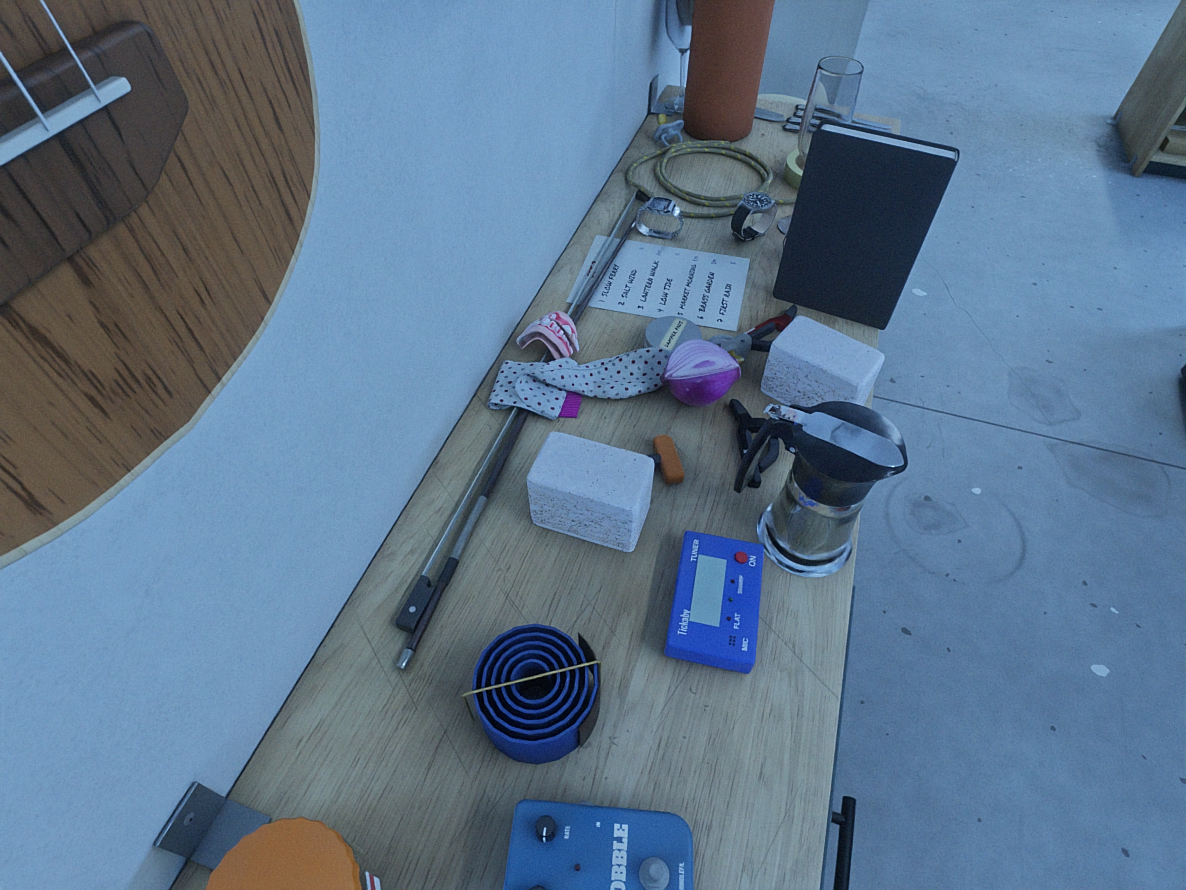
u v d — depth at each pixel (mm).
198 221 182
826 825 499
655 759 508
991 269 2305
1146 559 1593
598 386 740
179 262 179
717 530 636
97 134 146
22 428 150
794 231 778
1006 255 2357
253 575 461
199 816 461
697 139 1113
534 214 787
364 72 440
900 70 3329
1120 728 1348
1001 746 1326
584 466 594
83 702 352
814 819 482
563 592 595
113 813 391
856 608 1512
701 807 487
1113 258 2350
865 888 1176
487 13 570
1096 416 1880
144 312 172
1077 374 1985
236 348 203
